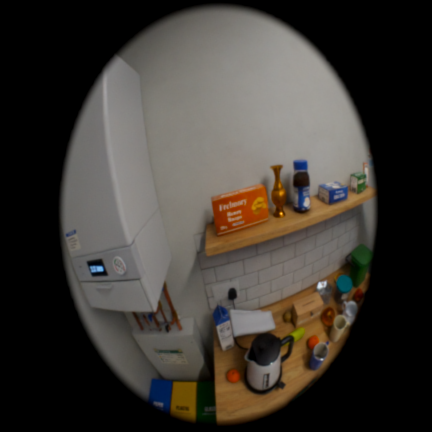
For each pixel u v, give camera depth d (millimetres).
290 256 769
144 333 749
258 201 564
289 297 845
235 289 783
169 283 777
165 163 624
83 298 498
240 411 389
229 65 528
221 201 547
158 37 458
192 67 523
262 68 533
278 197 564
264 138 618
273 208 679
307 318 641
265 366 392
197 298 810
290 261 778
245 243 533
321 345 451
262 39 489
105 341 562
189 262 748
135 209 443
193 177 647
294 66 524
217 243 542
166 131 590
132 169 444
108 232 372
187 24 452
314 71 523
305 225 531
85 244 378
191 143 610
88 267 402
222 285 770
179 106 566
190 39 481
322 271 826
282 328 690
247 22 459
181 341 752
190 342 756
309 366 447
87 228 365
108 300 441
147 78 516
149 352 794
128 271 408
